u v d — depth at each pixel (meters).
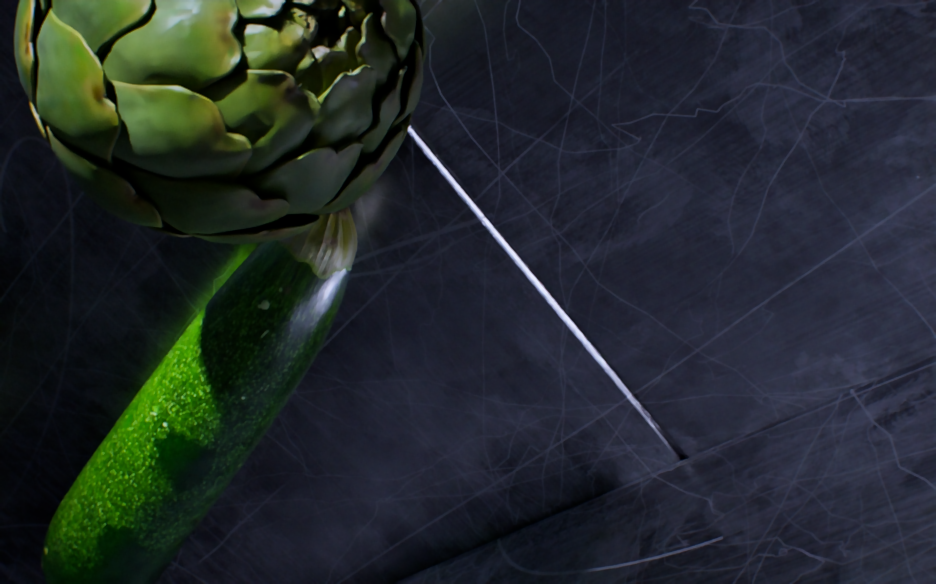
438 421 0.414
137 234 0.395
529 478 0.421
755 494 0.361
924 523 0.307
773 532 0.342
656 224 0.352
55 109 0.260
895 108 0.317
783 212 0.341
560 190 0.352
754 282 0.356
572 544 0.404
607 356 0.383
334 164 0.264
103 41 0.247
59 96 0.256
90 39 0.250
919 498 0.315
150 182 0.268
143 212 0.275
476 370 0.398
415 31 0.293
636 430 0.398
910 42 0.306
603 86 0.331
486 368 0.397
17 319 0.428
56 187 0.390
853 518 0.325
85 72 0.249
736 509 0.361
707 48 0.318
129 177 0.271
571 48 0.326
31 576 0.514
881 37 0.307
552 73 0.332
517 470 0.420
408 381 0.407
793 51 0.314
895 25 0.305
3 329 0.433
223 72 0.243
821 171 0.332
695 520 0.370
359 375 0.410
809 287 0.354
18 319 0.428
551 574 0.399
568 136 0.342
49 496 0.481
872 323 0.356
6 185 0.394
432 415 0.413
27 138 0.382
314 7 0.251
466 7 0.326
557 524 0.420
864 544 0.315
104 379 0.437
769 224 0.344
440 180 0.359
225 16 0.241
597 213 0.354
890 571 0.302
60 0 0.253
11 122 0.379
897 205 0.333
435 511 0.440
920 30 0.304
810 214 0.340
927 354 0.358
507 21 0.326
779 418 0.383
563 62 0.329
